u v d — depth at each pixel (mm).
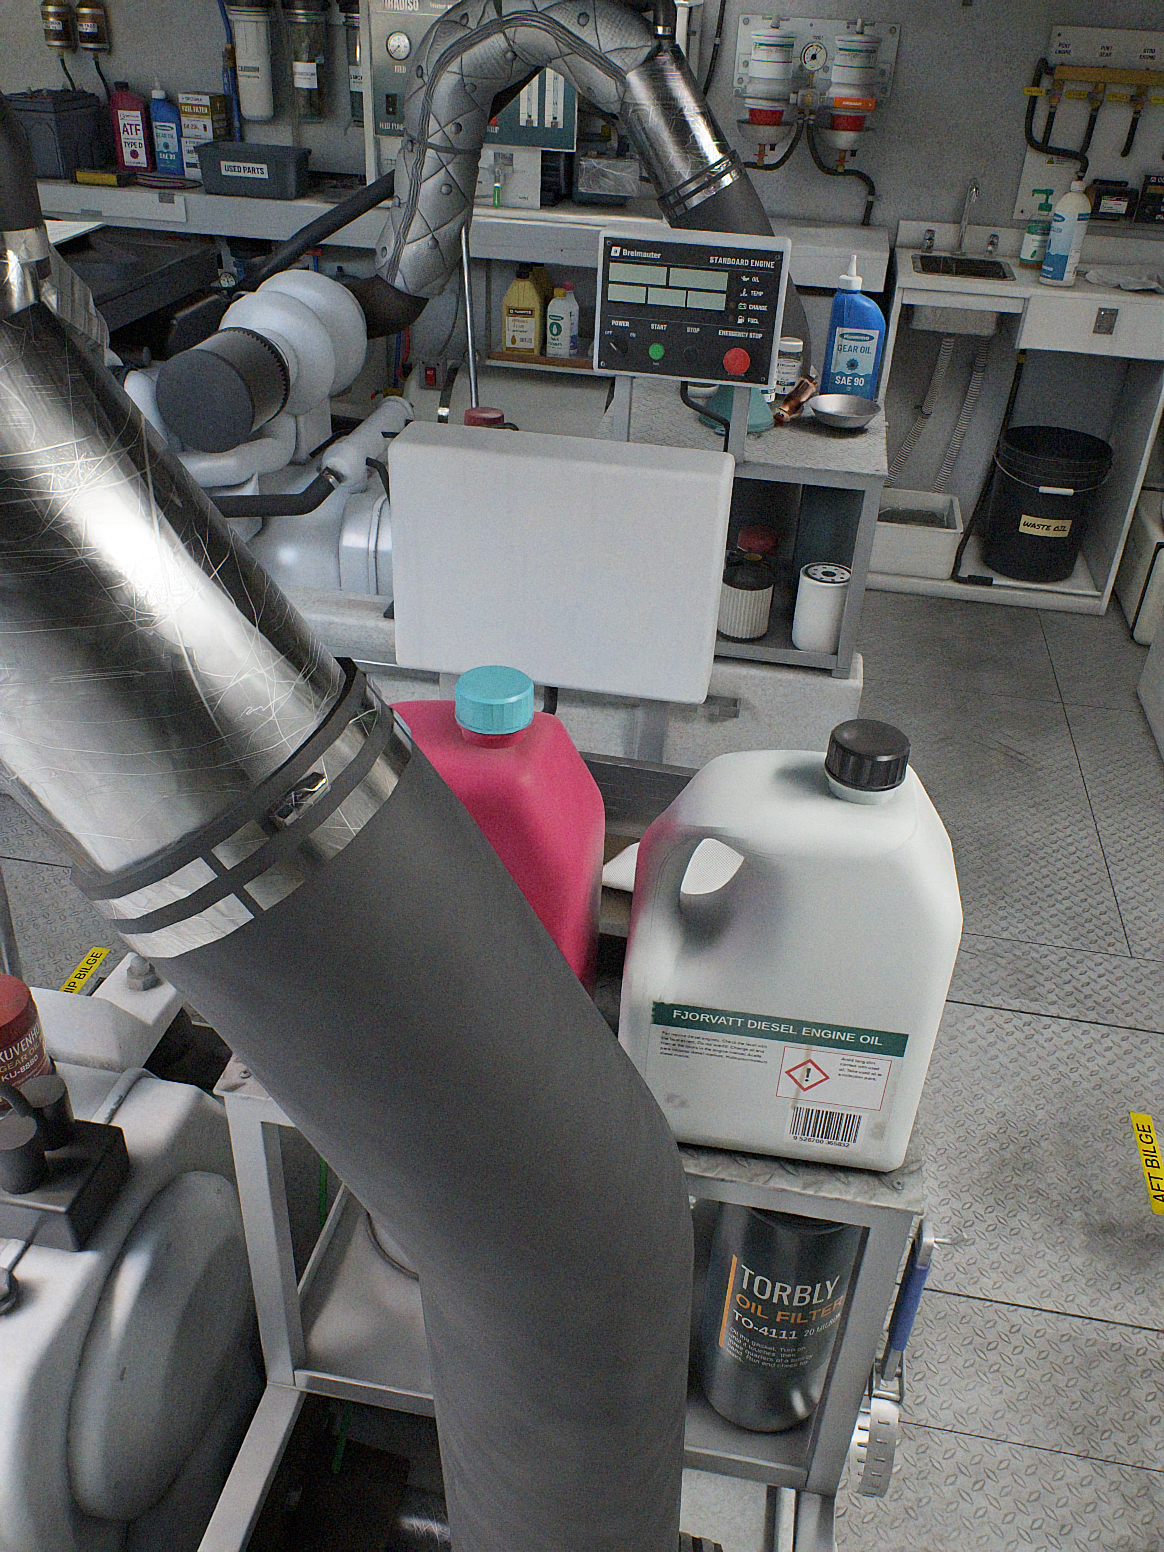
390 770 563
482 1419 720
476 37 2231
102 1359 989
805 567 2177
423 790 580
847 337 2194
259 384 2167
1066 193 3455
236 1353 1192
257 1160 900
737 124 3375
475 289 3874
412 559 1056
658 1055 787
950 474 3916
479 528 1031
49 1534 979
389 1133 591
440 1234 627
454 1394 730
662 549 1013
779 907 723
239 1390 1207
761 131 3329
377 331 2623
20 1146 970
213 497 2211
